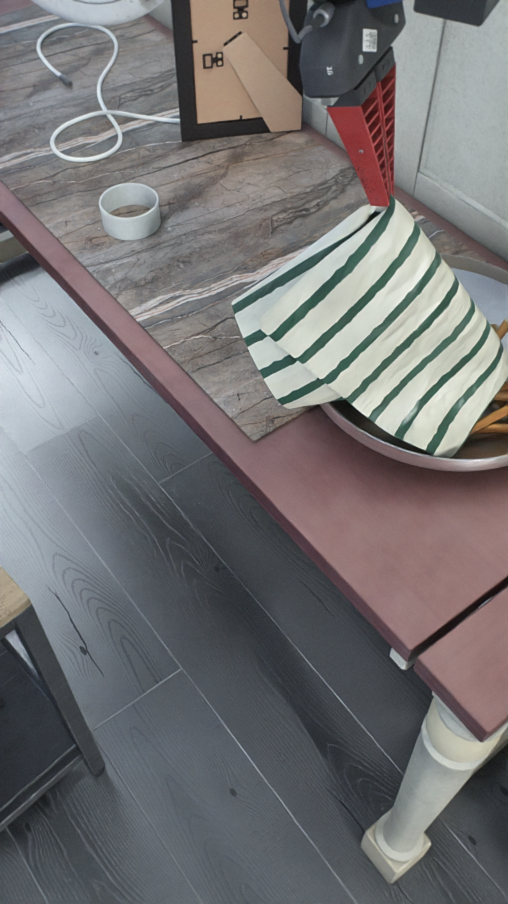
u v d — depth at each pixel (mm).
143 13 414
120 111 1239
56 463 1807
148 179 1151
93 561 1658
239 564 1653
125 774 1406
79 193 1132
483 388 830
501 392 872
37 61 1348
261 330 791
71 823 1359
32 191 1135
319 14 554
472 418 836
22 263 2212
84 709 1475
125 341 964
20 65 1340
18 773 1262
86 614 1587
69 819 1363
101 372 1971
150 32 1407
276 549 1674
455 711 717
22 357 2001
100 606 1598
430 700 1484
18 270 2195
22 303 2117
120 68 1334
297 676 1511
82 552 1671
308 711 1472
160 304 997
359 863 1322
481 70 950
